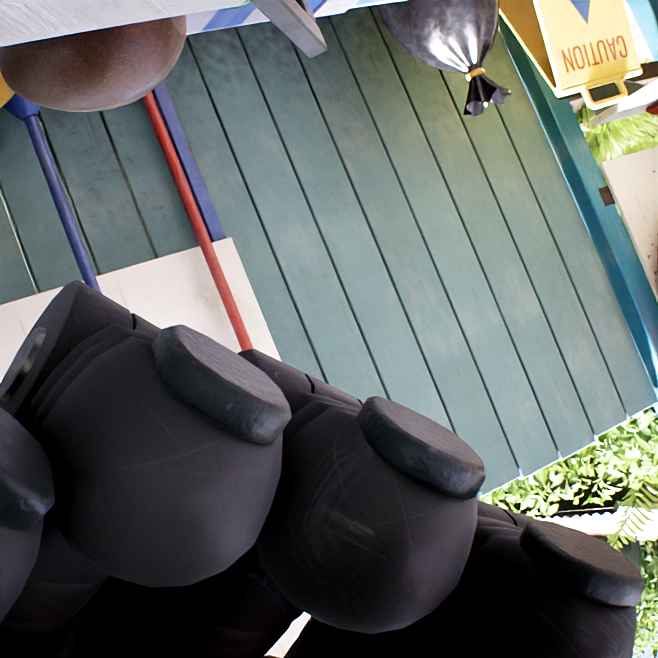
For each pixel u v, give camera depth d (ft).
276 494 0.230
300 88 8.256
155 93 7.395
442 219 8.580
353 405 0.286
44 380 0.231
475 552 0.255
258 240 7.717
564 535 0.249
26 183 6.982
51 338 0.239
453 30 7.559
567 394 8.728
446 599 0.253
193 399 0.189
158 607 0.289
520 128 9.278
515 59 9.502
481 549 0.254
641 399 9.123
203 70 7.877
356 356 7.853
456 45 7.625
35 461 0.178
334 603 0.221
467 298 8.488
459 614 0.244
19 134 7.047
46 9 0.894
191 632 0.289
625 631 0.236
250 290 7.271
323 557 0.218
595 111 9.586
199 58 7.888
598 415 8.833
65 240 7.012
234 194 7.723
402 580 0.218
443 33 7.587
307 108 8.237
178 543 0.188
